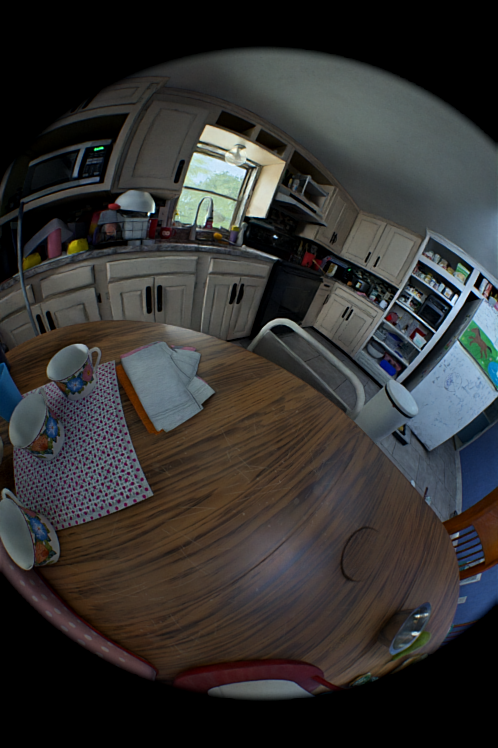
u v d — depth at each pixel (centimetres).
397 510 19.8
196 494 16.8
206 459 20.6
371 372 203.0
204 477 18.8
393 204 88.1
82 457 12.9
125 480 14.2
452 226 50.0
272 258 117.9
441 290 107.8
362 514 19.1
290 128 34.4
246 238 138.0
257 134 40.1
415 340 151.1
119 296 67.9
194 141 31.7
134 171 31.3
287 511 18.2
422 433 142.2
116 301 68.3
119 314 74.5
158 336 34.8
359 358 211.5
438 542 12.2
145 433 19.8
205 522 14.6
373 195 93.8
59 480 8.8
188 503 15.7
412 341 155.0
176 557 10.1
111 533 8.7
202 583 8.5
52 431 10.1
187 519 14.2
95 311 61.8
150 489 15.0
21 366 12.6
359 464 26.5
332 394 43.5
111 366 24.5
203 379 30.4
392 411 84.4
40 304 32.3
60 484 8.5
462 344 94.0
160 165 37.1
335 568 12.1
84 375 16.9
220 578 9.6
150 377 23.7
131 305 76.9
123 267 59.0
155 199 68.6
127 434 18.3
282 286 141.7
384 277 173.9
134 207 43.0
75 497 8.9
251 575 10.7
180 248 72.7
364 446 30.0
